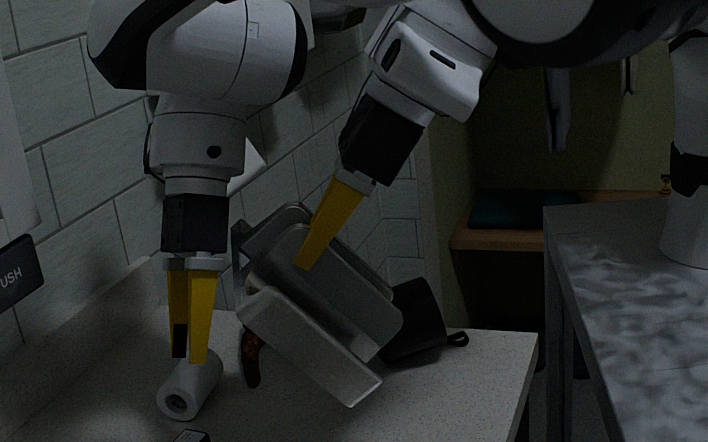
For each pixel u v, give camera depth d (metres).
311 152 1.486
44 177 0.828
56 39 0.836
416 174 1.808
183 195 0.687
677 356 0.759
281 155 1.369
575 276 0.955
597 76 2.180
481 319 2.522
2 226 0.639
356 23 1.396
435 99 0.522
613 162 2.256
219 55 0.608
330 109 1.567
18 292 0.663
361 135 0.581
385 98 0.583
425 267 1.894
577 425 1.980
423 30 0.553
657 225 1.065
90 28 0.595
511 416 0.706
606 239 1.044
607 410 0.738
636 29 0.289
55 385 0.824
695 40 0.899
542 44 0.305
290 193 1.405
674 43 0.912
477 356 0.811
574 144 2.278
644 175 2.237
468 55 0.560
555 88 1.732
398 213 1.856
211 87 0.628
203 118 0.689
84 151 0.889
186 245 0.682
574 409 2.046
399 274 1.918
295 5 1.136
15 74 0.780
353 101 1.682
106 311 0.908
